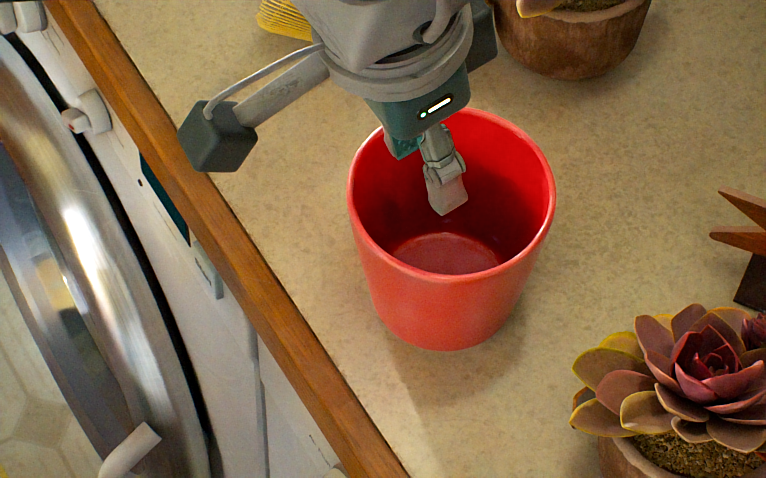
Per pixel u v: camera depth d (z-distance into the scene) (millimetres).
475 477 959
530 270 957
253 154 1073
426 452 966
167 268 1311
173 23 1127
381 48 775
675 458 892
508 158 978
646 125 1090
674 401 870
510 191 990
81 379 1702
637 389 881
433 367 995
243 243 1037
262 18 1131
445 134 859
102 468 1400
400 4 761
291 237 1041
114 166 1324
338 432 976
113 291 1357
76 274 1371
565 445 970
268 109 812
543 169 952
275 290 1020
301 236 1041
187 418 1401
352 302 1017
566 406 983
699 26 1134
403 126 828
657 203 1059
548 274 1030
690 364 866
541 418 979
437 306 940
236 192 1057
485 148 983
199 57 1112
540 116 1093
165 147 1074
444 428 975
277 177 1064
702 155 1079
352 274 1028
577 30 1049
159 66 1108
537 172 958
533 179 964
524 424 977
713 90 1106
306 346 1001
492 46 842
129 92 1096
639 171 1071
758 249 1012
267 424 1238
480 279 915
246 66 1109
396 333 999
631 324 1013
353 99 1097
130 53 1113
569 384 991
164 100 1094
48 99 1392
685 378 851
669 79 1110
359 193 958
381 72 794
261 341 1136
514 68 1113
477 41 833
